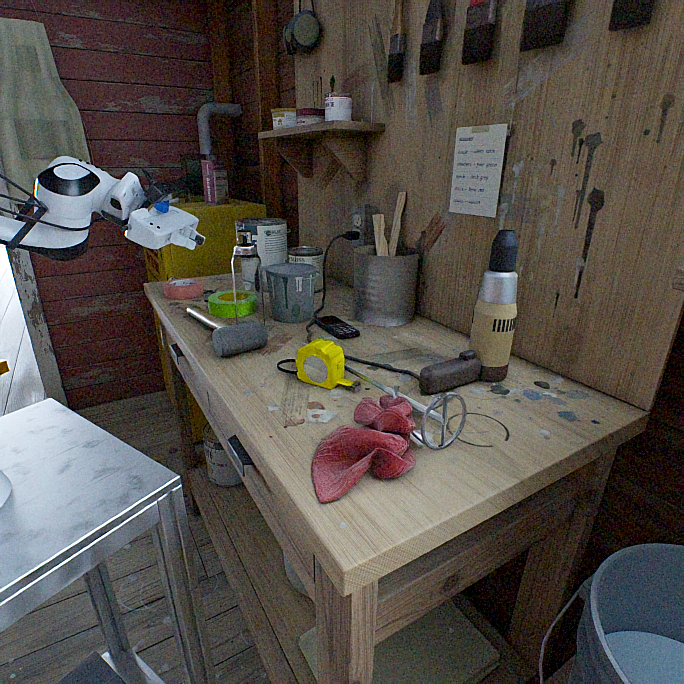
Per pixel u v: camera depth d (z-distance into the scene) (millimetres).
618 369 707
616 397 718
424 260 1063
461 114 882
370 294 1024
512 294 719
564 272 757
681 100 564
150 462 645
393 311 1031
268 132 1345
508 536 691
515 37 748
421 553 468
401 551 447
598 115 658
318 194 1450
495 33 779
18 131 1832
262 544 1276
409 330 1018
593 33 640
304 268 1108
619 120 634
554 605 872
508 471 546
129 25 1944
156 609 1310
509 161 808
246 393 729
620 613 611
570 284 751
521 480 532
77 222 822
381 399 632
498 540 677
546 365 823
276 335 981
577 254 730
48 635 1225
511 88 775
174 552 641
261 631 1032
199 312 1044
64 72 1883
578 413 677
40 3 1764
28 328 2126
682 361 711
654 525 799
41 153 1877
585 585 573
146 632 1242
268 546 1269
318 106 1346
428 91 945
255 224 1332
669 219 604
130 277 2307
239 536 1303
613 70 627
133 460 649
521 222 811
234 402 701
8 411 2362
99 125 2015
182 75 2119
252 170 2180
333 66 1236
